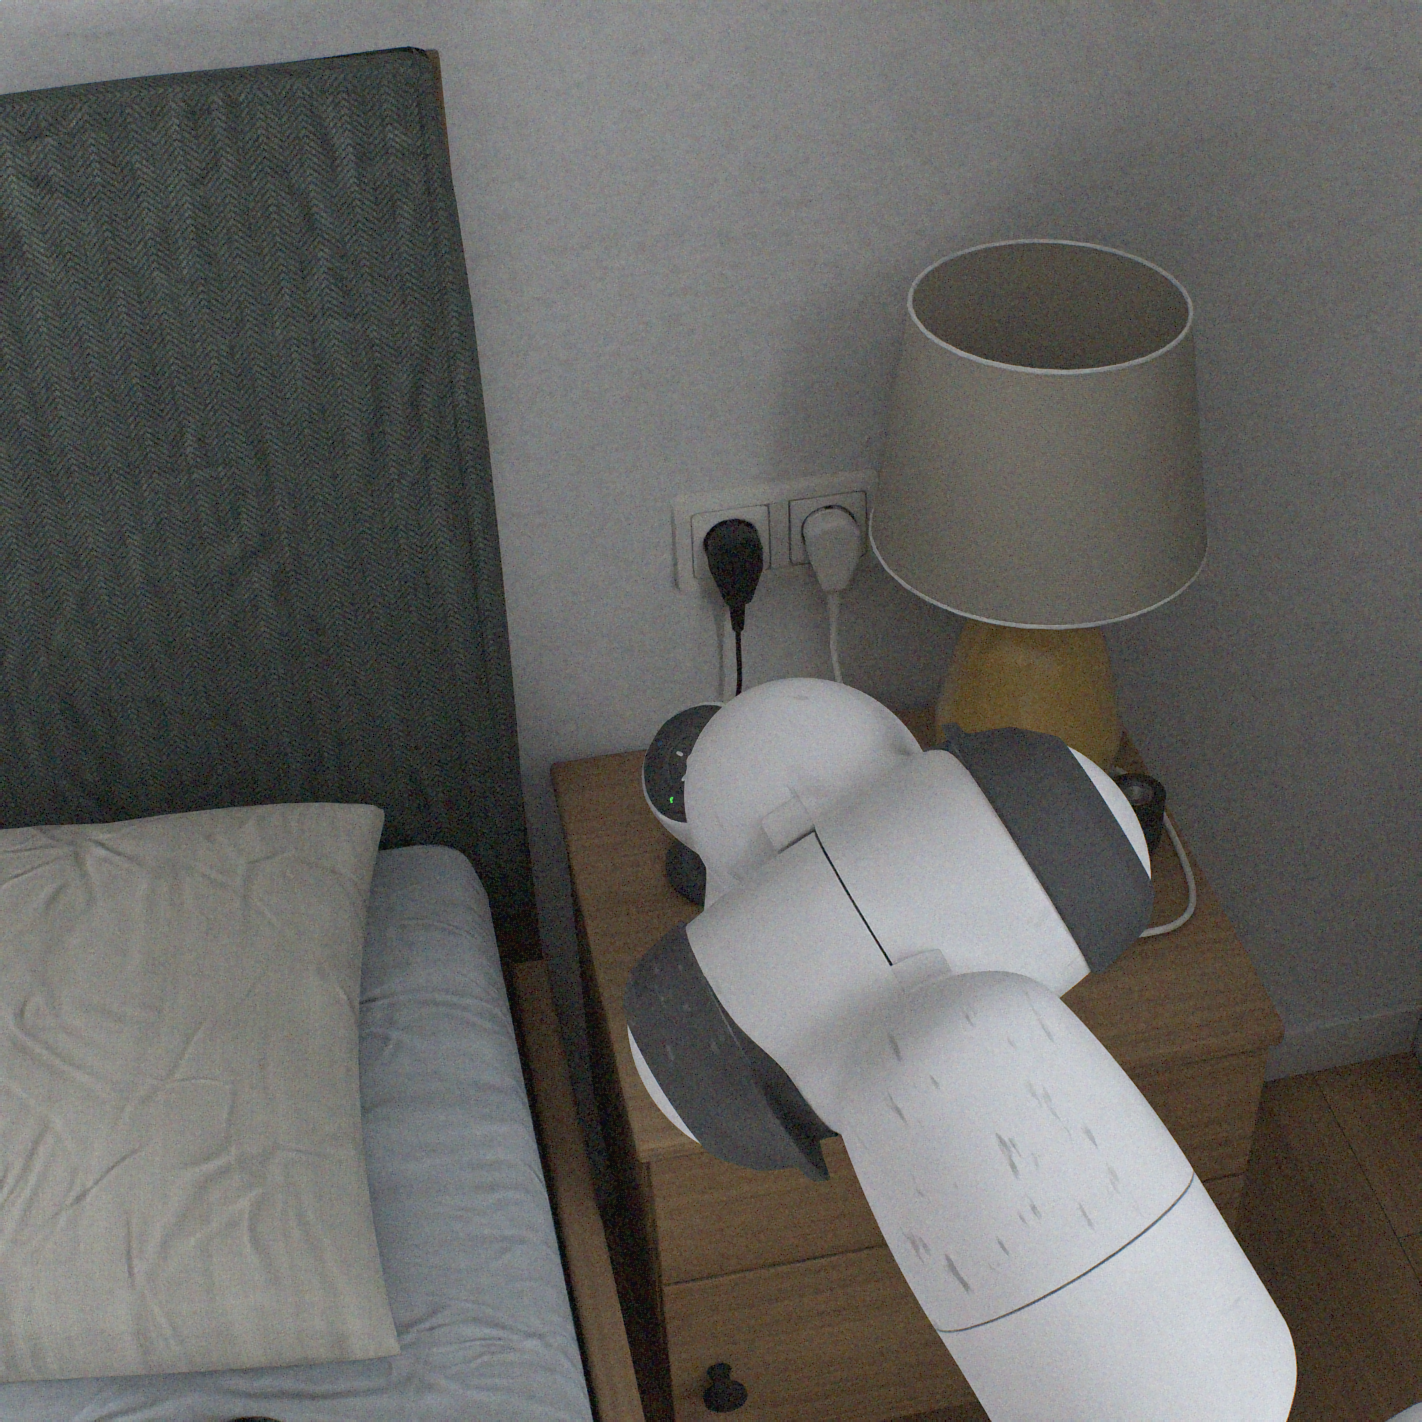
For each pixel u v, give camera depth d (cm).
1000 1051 76.4
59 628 145.2
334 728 155.1
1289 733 184.4
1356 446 167.2
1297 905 197.8
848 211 147.0
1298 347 160.6
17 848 141.5
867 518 161.7
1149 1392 74.5
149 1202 118.7
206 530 143.2
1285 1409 76.0
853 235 148.2
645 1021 86.2
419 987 146.4
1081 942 84.6
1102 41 142.6
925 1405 164.4
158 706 150.8
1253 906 196.6
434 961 148.3
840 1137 142.9
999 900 83.7
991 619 141.0
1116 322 147.6
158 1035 127.2
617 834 162.3
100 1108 122.6
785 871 86.8
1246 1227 197.2
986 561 139.2
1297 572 173.8
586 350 149.8
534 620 162.6
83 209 128.4
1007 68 142.6
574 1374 124.9
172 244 130.8
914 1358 160.2
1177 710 180.3
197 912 136.3
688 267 147.4
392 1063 141.1
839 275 149.9
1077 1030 78.7
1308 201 153.0
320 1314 116.9
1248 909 196.8
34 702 148.3
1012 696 151.6
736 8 136.6
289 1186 121.3
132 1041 126.6
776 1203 145.8
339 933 139.1
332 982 135.1
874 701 97.6
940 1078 76.2
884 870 84.6
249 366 136.7
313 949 136.3
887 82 141.7
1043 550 137.7
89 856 140.3
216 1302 116.5
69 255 129.7
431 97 129.4
